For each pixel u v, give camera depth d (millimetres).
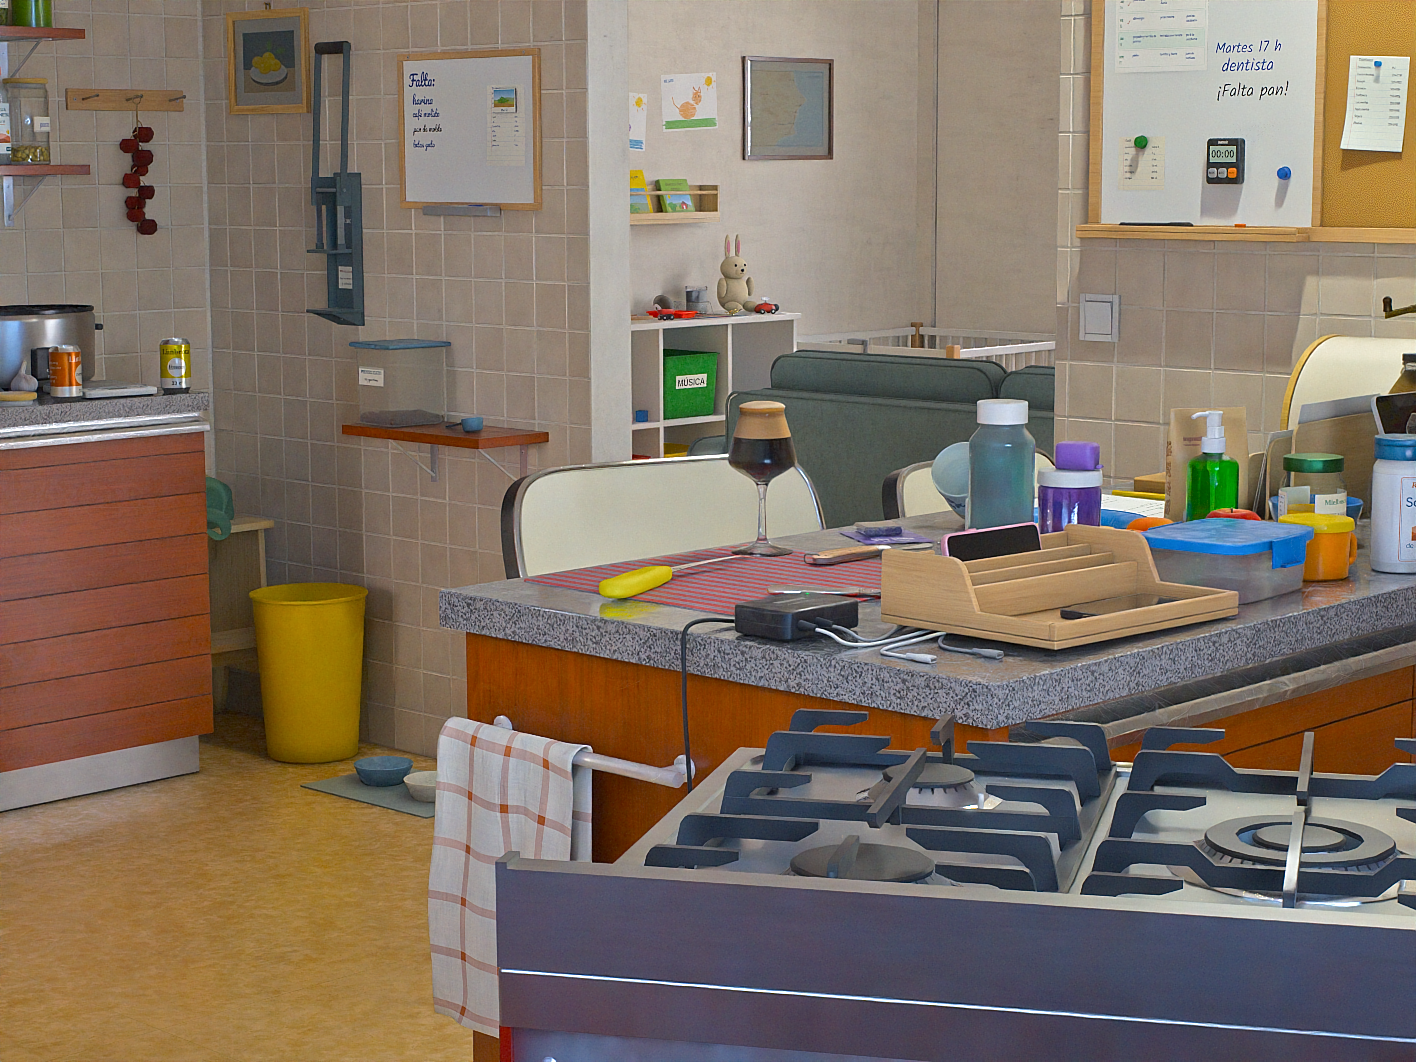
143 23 6189
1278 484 3274
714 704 2549
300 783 5748
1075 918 1446
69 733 5530
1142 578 2693
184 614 5712
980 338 10713
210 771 5865
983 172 10613
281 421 6254
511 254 5621
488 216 5659
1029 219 10478
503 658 2761
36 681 5461
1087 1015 1452
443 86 5704
